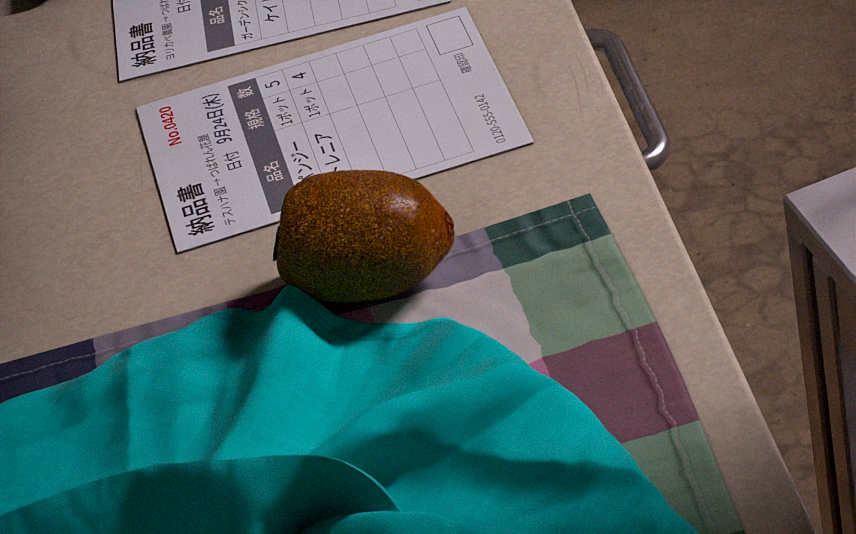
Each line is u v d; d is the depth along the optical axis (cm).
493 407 81.7
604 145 95.1
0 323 93.6
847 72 216.7
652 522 77.8
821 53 219.5
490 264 90.8
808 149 209.5
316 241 87.4
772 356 190.9
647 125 105.9
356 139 98.2
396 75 101.0
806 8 225.1
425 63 101.3
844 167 206.8
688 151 212.4
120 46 106.5
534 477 80.5
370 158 97.0
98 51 106.8
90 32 108.0
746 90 217.4
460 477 81.6
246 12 106.7
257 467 77.4
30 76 106.3
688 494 80.0
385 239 87.2
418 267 88.1
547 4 103.1
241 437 83.9
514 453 81.2
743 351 192.0
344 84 101.2
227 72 103.7
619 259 89.6
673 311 87.0
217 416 86.8
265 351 87.0
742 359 191.3
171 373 88.1
